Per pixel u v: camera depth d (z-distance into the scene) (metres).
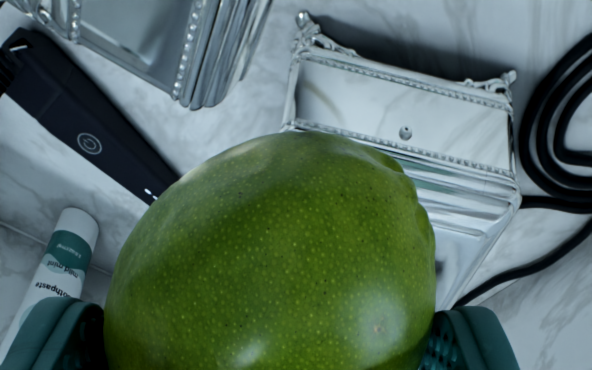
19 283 0.469
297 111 0.254
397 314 0.079
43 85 0.316
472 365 0.082
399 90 0.270
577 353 0.362
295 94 0.260
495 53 0.286
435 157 0.254
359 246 0.074
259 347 0.073
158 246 0.078
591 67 0.278
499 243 0.403
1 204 0.456
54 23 0.197
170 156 0.382
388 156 0.088
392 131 0.258
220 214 0.074
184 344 0.075
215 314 0.073
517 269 0.424
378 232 0.076
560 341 0.378
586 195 0.348
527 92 0.301
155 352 0.078
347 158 0.079
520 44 0.280
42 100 0.325
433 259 0.089
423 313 0.084
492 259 0.419
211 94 0.215
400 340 0.080
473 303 0.470
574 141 0.322
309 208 0.073
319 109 0.257
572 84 0.287
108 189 0.420
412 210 0.084
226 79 0.211
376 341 0.078
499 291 0.449
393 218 0.079
